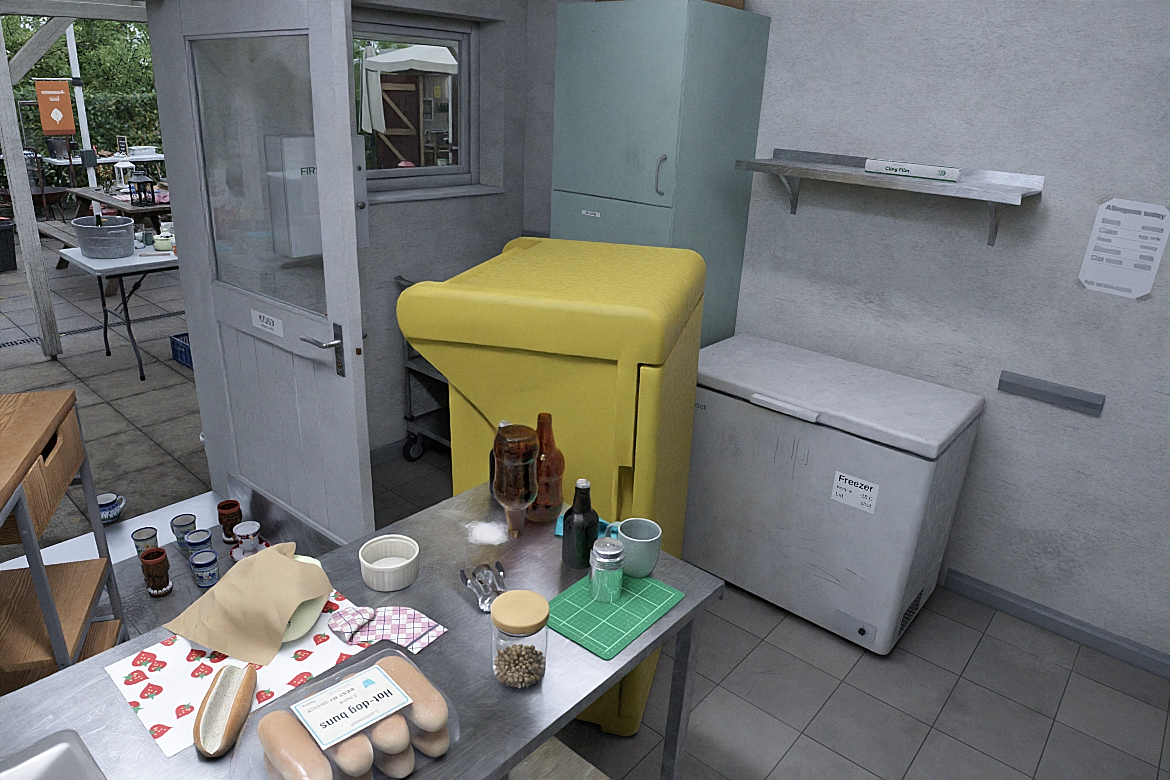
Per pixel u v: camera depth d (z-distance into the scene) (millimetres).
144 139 11202
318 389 2469
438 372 3500
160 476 3488
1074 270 2404
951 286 2676
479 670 1187
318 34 1982
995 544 2792
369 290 3404
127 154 10363
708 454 2788
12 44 19426
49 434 1736
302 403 2559
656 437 1835
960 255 2629
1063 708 2354
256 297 2559
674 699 1551
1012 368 2606
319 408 2497
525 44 3697
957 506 2855
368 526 2509
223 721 1036
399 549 1444
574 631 1283
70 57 7164
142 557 2634
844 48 2712
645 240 2808
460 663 1200
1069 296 2432
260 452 2860
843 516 2480
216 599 1188
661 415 1840
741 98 2855
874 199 2781
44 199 8334
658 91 2611
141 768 971
